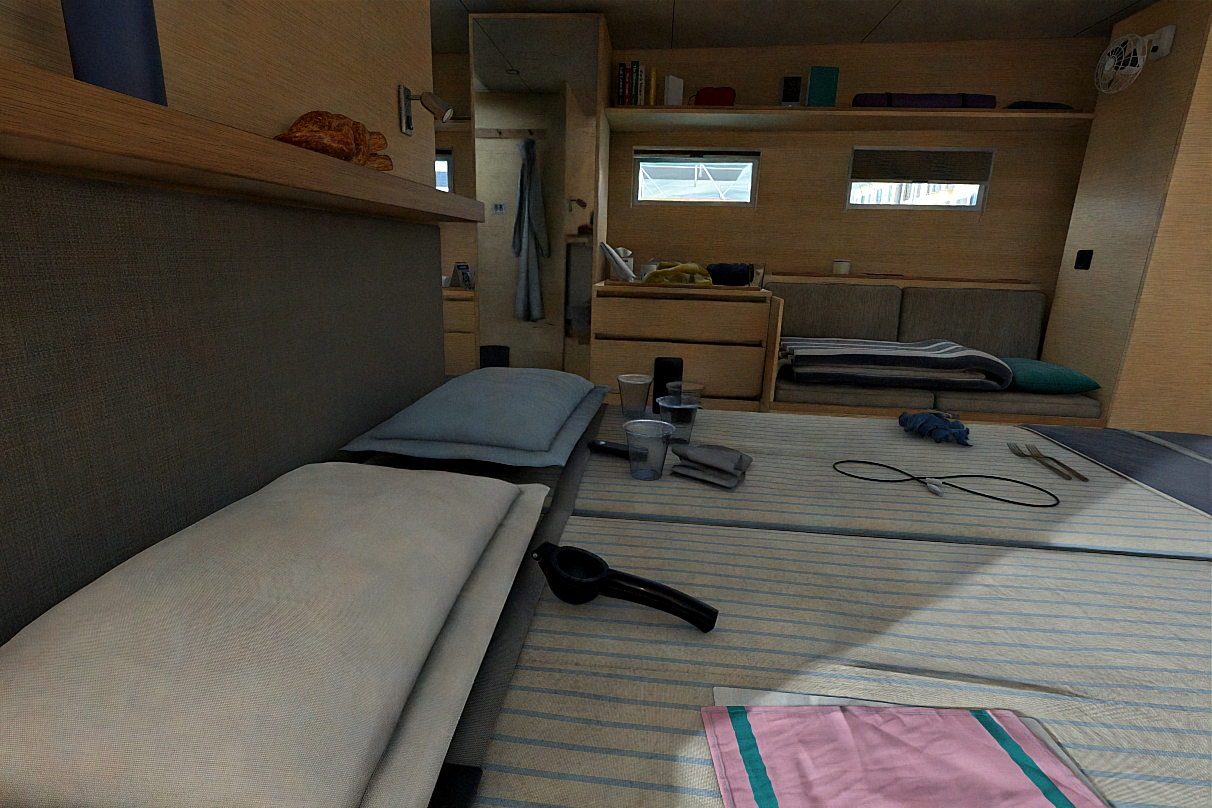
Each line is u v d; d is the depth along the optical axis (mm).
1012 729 501
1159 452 1246
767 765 456
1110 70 2199
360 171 900
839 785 438
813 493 992
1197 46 2041
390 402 1325
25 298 548
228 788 338
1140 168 2257
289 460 964
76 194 590
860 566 765
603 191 2865
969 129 2794
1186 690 555
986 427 1437
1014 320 2766
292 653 406
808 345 2580
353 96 1165
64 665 388
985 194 2849
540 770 447
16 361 543
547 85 2564
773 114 2627
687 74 2978
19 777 345
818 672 560
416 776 380
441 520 614
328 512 581
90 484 621
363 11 1186
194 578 464
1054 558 800
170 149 552
